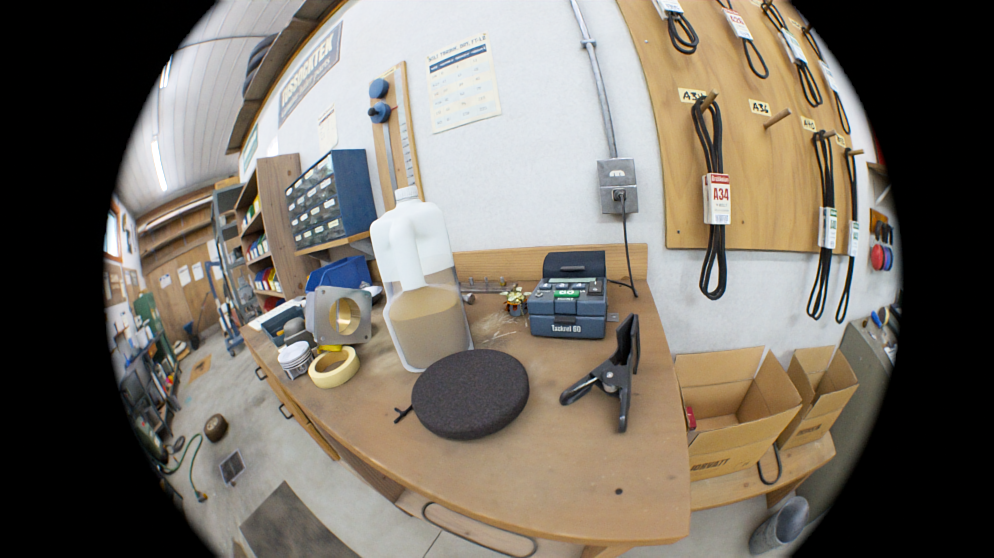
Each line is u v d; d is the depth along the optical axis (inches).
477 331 18.38
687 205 17.86
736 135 13.03
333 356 15.96
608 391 9.85
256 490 21.13
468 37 18.85
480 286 26.49
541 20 15.76
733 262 18.01
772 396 13.20
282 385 13.53
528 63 18.58
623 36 13.90
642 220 20.83
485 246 28.15
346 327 18.43
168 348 49.63
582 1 13.12
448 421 9.15
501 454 8.49
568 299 14.61
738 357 18.23
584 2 13.12
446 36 19.43
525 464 7.88
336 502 27.28
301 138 34.51
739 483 11.28
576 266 17.64
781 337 16.79
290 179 35.37
